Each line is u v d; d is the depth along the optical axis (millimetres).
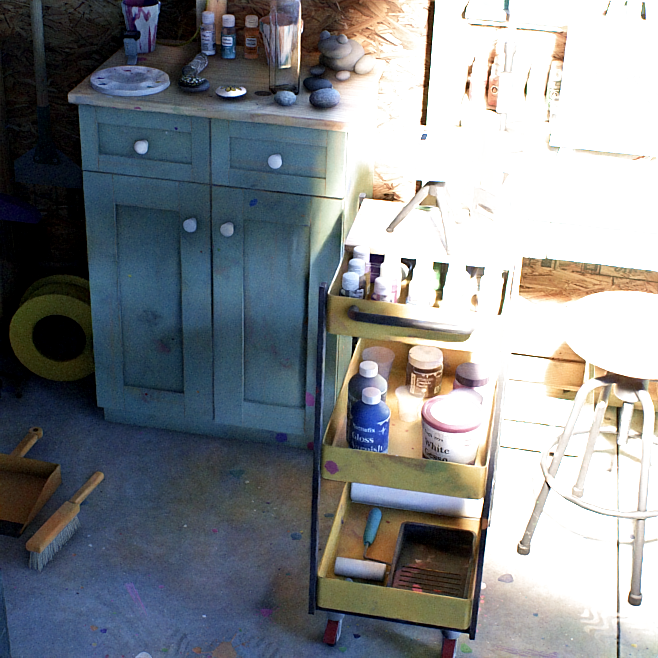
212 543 2807
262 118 2684
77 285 3256
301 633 2573
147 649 2516
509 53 2759
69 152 3463
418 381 2577
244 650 2524
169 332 3002
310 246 2821
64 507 2792
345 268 2331
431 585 2532
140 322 3004
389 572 2524
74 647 2513
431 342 2172
